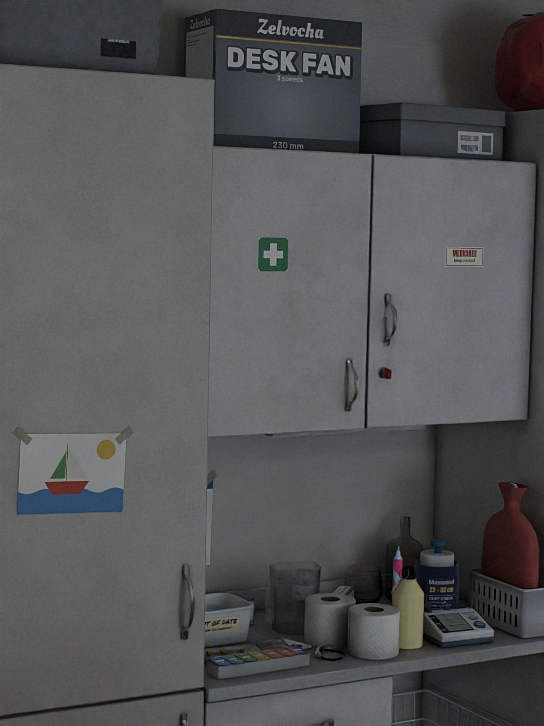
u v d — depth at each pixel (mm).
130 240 2852
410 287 3341
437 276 3374
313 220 3206
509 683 3595
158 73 3419
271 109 3312
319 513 3722
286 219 3174
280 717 3108
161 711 2972
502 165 3434
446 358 3406
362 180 3256
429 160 3336
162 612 2954
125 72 2954
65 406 2817
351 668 3172
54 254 2780
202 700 3014
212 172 2922
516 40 3536
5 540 2783
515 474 3587
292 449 3668
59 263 2787
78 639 2872
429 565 3558
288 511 3678
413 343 3358
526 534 3446
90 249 2814
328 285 3238
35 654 2831
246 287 3142
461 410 3439
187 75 3377
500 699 3628
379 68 3703
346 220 3245
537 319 3500
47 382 2796
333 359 3260
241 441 3598
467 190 3393
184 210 2901
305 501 3699
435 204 3354
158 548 2937
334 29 3366
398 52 3726
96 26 2909
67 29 2878
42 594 2828
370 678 3212
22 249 2750
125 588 2910
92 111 2792
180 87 2874
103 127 2805
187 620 2982
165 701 2974
